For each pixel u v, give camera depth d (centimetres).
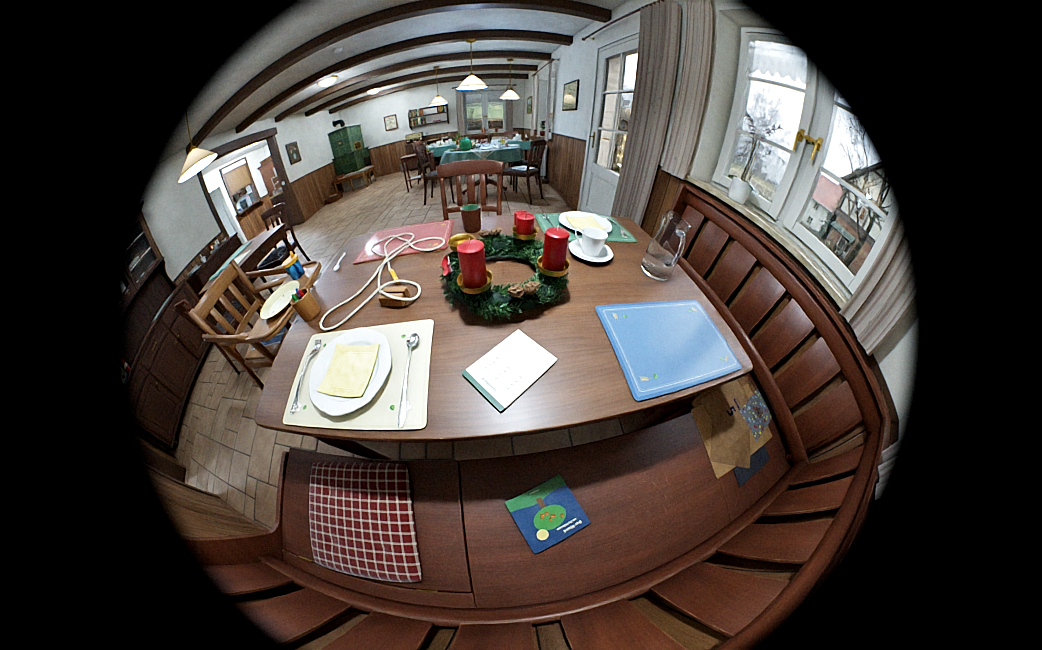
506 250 62.7
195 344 91.5
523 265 64.4
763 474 43.9
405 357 43.3
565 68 183.1
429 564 36.8
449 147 343.7
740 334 75.9
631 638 11.3
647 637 10.2
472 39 129.2
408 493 48.0
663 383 39.8
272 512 55.1
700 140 74.8
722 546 26.5
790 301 50.3
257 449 76.3
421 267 64.2
